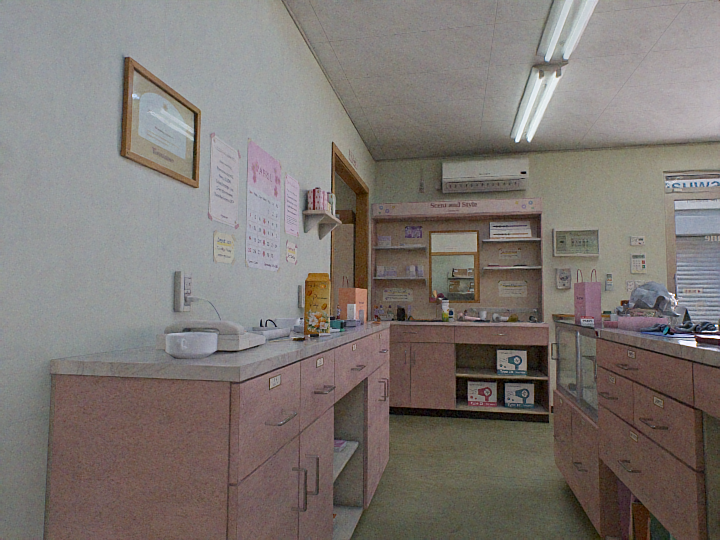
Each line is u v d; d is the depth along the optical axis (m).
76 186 1.023
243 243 1.825
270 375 1.018
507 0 2.270
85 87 1.050
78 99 1.030
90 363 0.933
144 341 1.243
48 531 0.934
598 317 2.504
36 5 0.928
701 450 1.112
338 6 2.324
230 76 1.729
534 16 2.395
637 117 3.684
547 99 3.205
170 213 1.360
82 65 1.042
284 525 1.094
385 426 2.643
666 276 4.220
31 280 0.913
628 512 1.816
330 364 1.502
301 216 2.513
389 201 4.770
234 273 1.749
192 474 0.880
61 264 0.983
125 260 1.173
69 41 1.007
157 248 1.299
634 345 1.483
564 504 2.361
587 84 3.135
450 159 4.675
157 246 1.299
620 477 1.627
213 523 0.865
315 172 2.769
